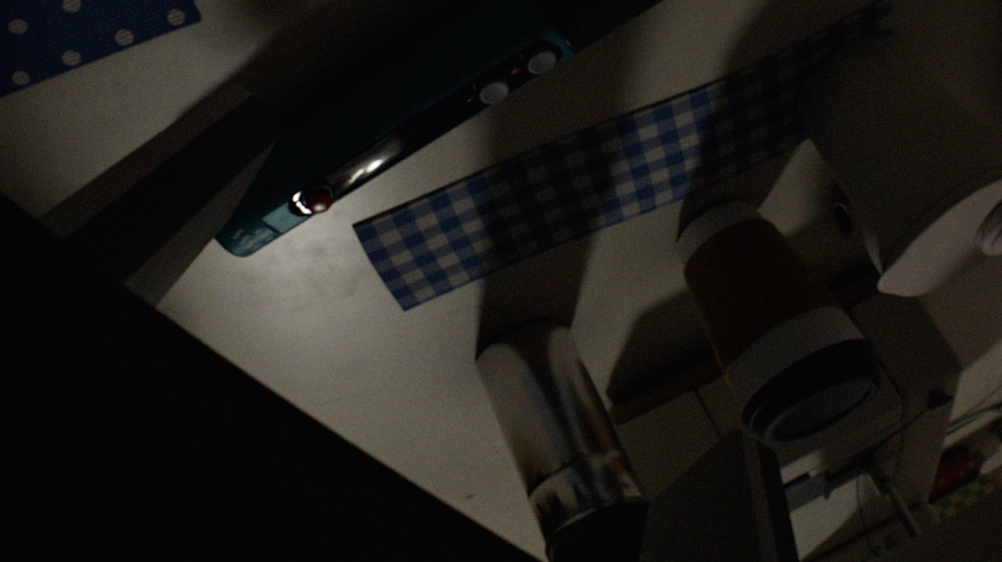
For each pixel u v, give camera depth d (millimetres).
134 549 51
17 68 279
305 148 317
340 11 311
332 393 471
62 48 280
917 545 480
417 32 328
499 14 304
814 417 419
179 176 101
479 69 306
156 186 97
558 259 452
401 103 310
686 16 366
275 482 61
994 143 358
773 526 115
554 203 420
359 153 315
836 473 569
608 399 580
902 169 365
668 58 379
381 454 534
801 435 428
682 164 431
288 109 332
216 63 308
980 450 1011
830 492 571
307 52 318
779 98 422
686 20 367
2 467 50
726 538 117
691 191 448
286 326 419
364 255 402
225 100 122
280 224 327
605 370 550
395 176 374
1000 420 1002
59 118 301
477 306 458
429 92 308
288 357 437
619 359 546
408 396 497
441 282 432
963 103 483
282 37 310
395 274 417
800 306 411
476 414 536
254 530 57
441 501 68
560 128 387
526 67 311
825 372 391
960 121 369
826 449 520
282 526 59
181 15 288
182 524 54
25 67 280
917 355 525
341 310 424
